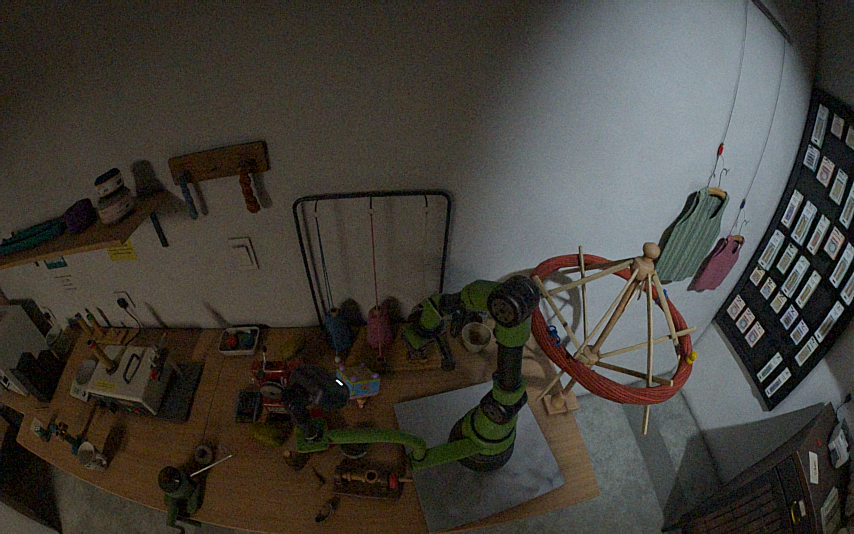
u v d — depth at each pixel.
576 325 1.305
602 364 0.680
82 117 0.513
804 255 0.753
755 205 0.914
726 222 0.976
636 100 0.668
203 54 0.523
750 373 1.118
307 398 0.437
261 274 0.972
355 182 0.805
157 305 1.016
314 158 0.749
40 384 0.678
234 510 0.640
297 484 0.724
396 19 0.545
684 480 1.264
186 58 0.518
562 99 0.681
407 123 0.714
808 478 0.313
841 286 0.494
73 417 0.710
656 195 0.882
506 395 0.558
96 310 0.998
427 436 0.835
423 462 0.648
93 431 0.700
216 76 0.568
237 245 0.879
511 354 0.519
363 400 0.900
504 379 0.558
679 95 0.639
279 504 0.675
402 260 0.988
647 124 0.715
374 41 0.576
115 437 0.712
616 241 1.006
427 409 0.899
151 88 0.539
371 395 0.897
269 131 0.685
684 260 0.991
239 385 0.942
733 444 1.160
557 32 0.563
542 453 0.781
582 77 0.638
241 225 0.848
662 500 1.211
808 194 0.672
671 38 0.522
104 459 0.591
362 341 1.081
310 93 0.639
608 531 1.157
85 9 0.304
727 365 1.347
